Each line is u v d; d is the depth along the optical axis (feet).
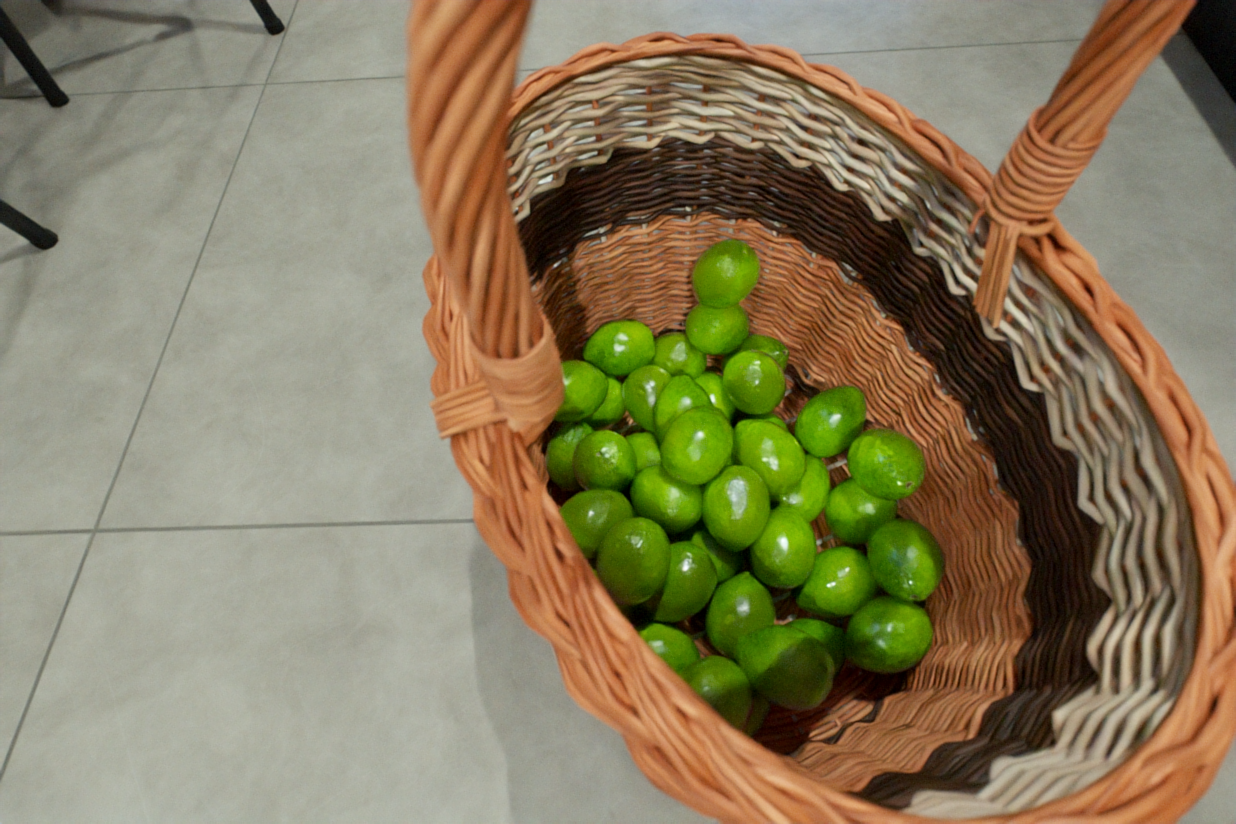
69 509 1.866
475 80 0.408
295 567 1.752
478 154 0.455
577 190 1.427
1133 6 0.638
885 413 1.562
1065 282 0.906
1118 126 2.384
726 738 0.667
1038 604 1.085
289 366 2.064
